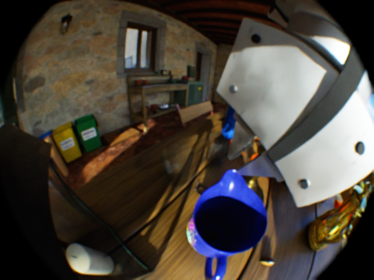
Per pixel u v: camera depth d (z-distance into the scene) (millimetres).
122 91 1909
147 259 115
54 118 964
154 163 344
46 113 809
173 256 128
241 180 150
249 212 135
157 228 176
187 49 2770
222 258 74
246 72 57
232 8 1095
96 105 1575
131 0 830
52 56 515
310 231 96
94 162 1257
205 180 299
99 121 1730
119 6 823
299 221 146
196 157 385
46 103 762
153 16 1465
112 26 1044
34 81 417
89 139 1376
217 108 4142
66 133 1018
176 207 224
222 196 162
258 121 62
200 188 274
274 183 278
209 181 296
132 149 1616
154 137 1974
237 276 81
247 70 56
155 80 2353
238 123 96
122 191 240
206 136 521
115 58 1470
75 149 1198
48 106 810
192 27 2414
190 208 224
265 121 57
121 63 1615
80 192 200
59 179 67
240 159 385
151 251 131
